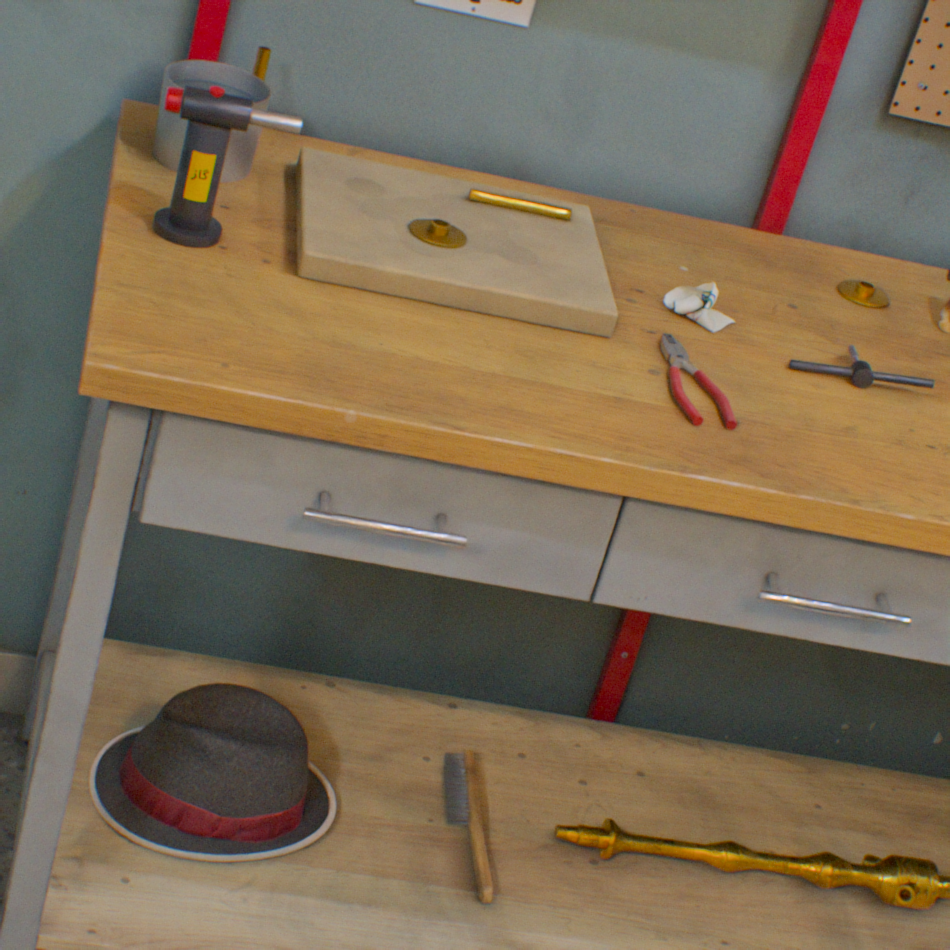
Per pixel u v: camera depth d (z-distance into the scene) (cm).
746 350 253.7
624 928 278.7
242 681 301.9
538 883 281.9
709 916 284.6
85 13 267.5
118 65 270.7
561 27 272.1
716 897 288.0
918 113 277.9
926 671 319.5
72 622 234.2
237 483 225.7
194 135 237.5
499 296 244.1
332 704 302.5
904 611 238.1
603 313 245.9
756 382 247.5
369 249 244.5
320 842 278.4
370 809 286.0
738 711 320.5
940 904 298.1
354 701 304.2
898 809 313.7
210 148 237.9
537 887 281.2
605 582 234.0
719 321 257.8
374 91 274.3
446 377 231.0
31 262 281.7
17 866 248.3
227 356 223.6
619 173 281.4
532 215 262.7
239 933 261.5
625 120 278.2
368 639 310.8
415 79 274.0
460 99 275.5
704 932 281.7
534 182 281.2
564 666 315.0
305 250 240.6
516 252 253.0
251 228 249.1
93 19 267.9
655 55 274.5
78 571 231.5
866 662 318.1
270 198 256.8
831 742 324.1
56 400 290.8
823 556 234.2
